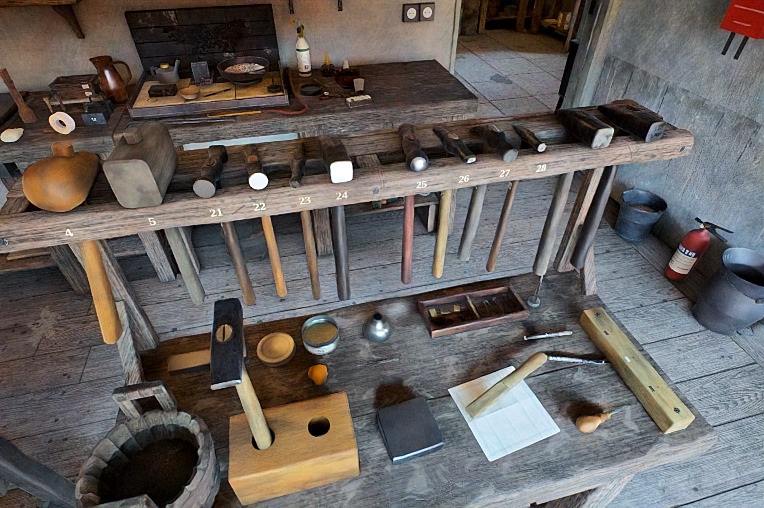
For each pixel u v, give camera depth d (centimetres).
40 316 213.7
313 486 72.5
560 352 94.1
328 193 63.2
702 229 213.5
